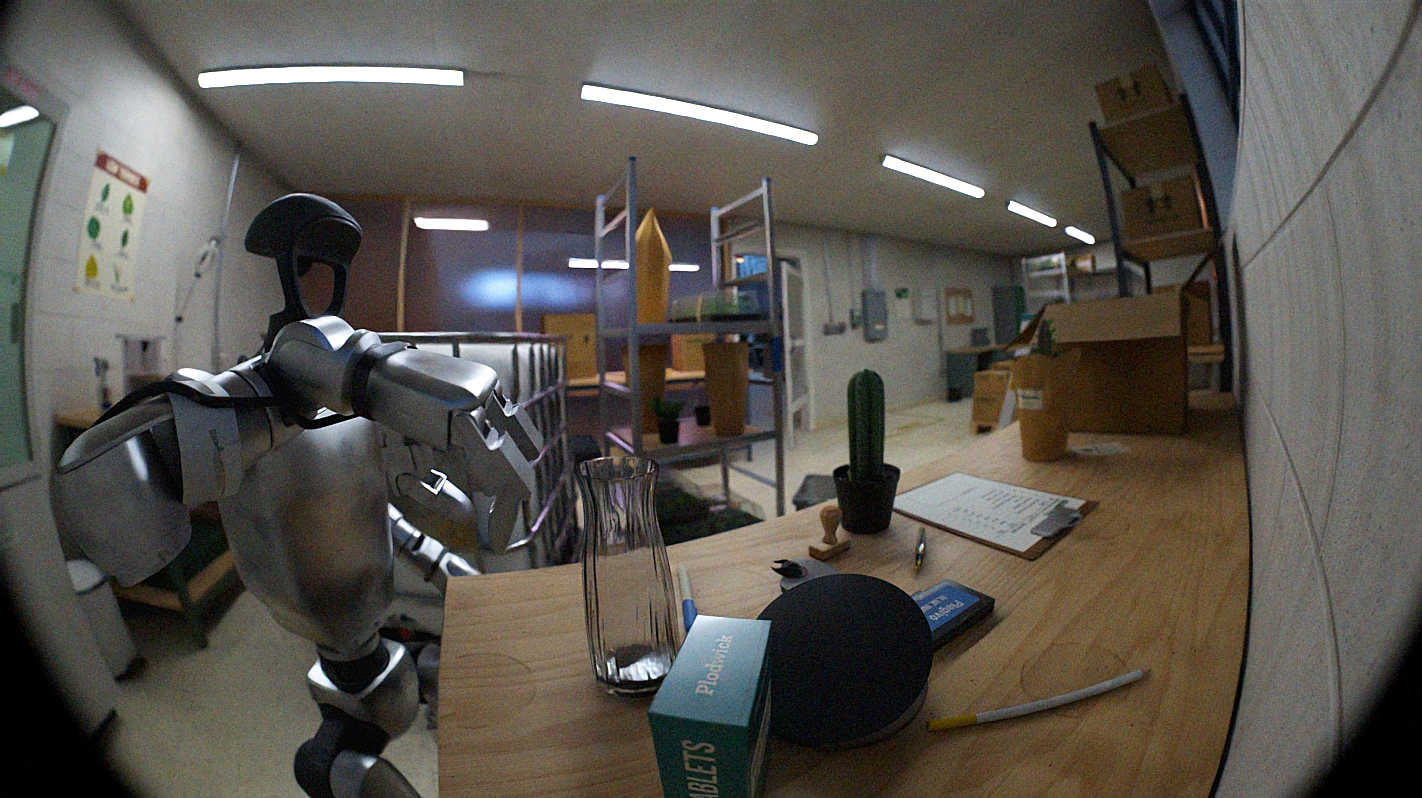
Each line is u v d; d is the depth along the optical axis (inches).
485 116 86.96
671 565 20.09
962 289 269.05
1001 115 91.85
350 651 10.66
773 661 10.14
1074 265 186.41
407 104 75.12
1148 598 9.64
